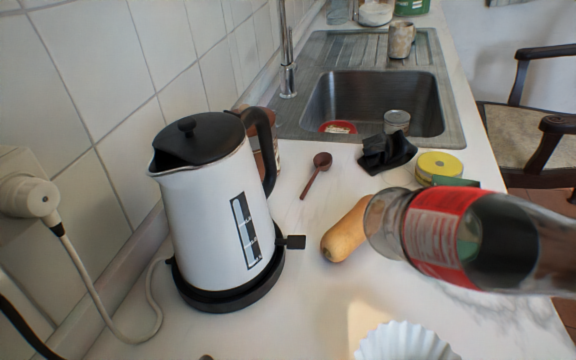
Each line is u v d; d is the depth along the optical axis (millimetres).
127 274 519
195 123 405
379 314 460
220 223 423
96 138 465
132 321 488
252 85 971
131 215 542
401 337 392
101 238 486
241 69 909
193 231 426
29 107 378
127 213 533
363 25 1490
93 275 477
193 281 476
